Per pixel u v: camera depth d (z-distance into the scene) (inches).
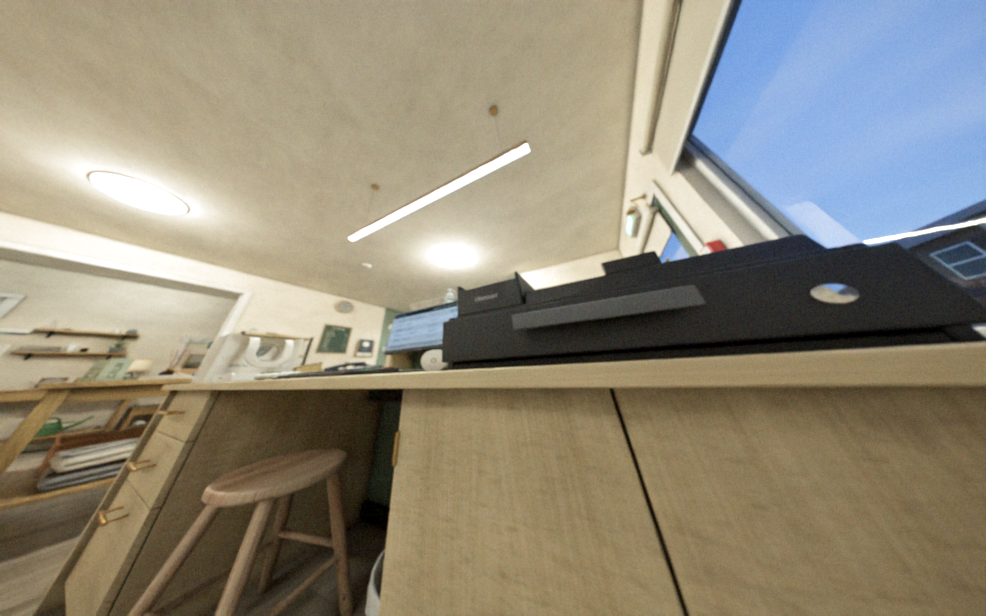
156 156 52.96
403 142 52.55
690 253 44.91
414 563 7.92
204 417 24.93
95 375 42.48
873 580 4.08
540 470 7.24
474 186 66.14
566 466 6.95
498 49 38.03
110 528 23.57
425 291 149.71
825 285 5.87
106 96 41.63
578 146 55.59
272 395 30.34
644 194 56.36
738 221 32.04
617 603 5.38
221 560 23.13
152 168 55.83
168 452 24.50
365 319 162.29
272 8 32.69
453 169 60.23
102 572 20.09
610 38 37.39
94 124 45.94
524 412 8.21
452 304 32.00
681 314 7.22
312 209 72.01
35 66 37.34
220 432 25.56
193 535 18.83
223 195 64.93
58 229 73.17
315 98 43.46
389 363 39.26
